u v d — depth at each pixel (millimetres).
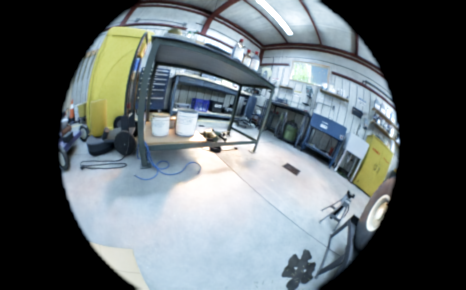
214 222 389
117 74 492
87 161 256
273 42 2282
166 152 788
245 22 1591
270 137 2329
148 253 150
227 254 254
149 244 187
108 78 413
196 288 87
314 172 1122
